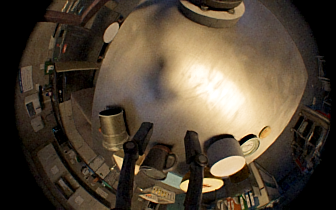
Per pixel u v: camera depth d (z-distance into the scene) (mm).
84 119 865
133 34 202
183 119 244
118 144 228
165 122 259
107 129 211
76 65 832
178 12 160
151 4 159
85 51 708
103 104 303
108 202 809
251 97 185
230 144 185
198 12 118
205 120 232
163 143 285
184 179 222
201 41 177
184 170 312
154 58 213
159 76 225
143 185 480
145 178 417
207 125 235
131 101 265
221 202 627
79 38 487
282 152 889
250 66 164
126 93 261
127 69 237
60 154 759
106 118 207
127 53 223
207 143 251
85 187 733
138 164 268
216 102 213
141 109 264
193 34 176
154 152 240
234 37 152
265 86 165
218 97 208
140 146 63
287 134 784
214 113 221
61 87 639
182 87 221
